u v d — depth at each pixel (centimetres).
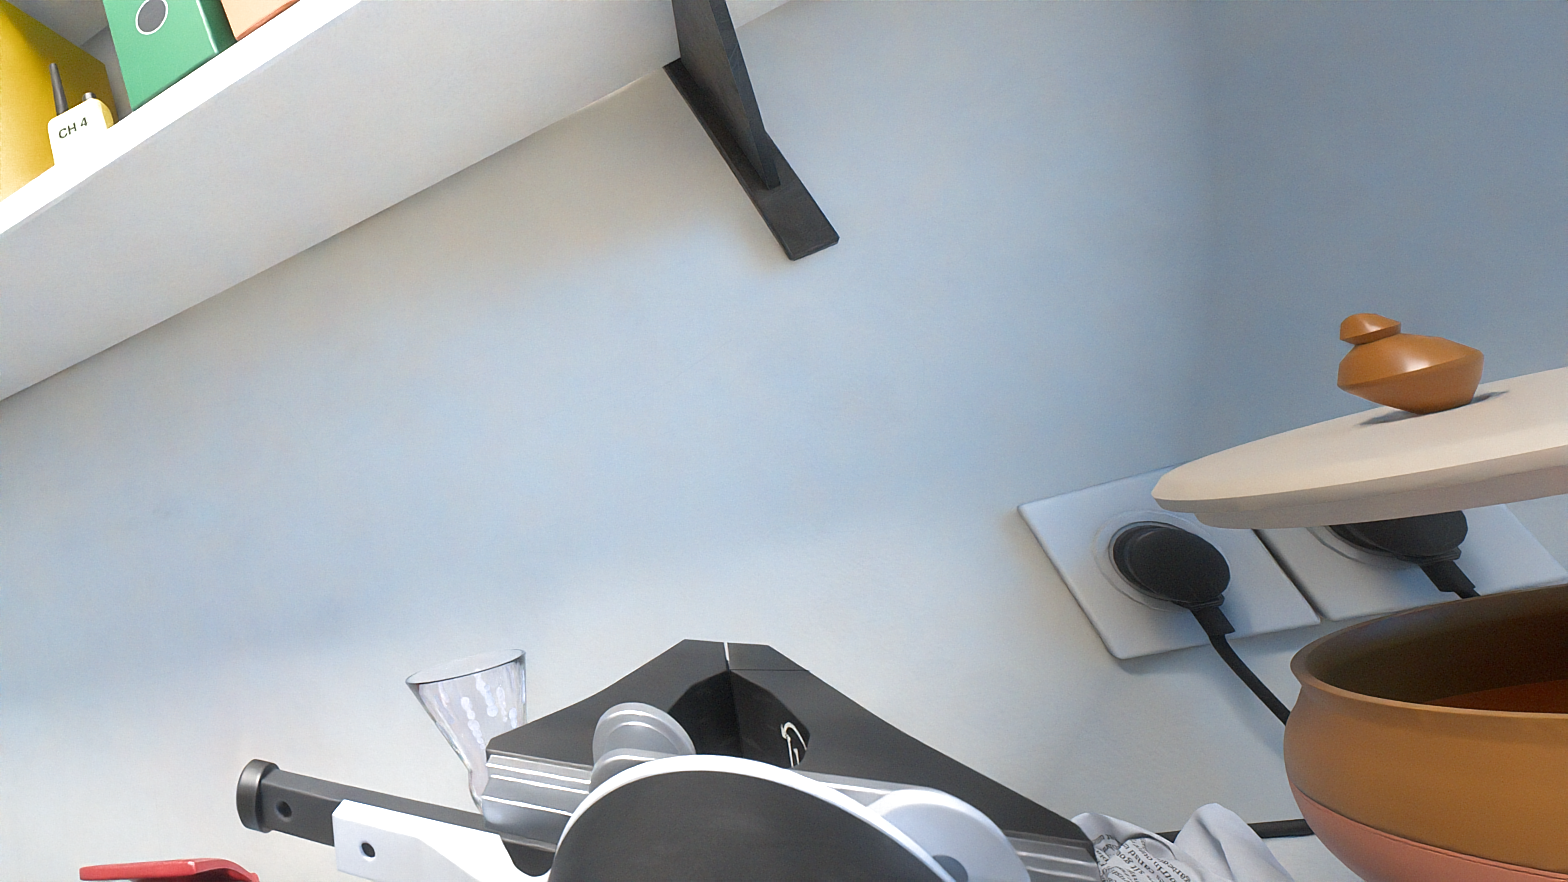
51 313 73.3
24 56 81.4
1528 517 30.1
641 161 58.8
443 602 59.5
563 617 54.1
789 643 45.9
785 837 8.4
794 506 47.6
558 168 62.6
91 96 70.9
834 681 44.0
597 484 55.1
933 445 44.0
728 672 17.0
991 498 41.8
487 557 58.4
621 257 58.0
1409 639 24.8
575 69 55.2
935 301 45.7
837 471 46.7
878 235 48.3
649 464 53.3
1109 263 41.0
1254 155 38.3
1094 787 36.4
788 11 54.7
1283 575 33.8
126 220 60.3
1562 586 23.1
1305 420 35.0
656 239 56.8
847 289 48.7
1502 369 31.5
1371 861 20.1
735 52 43.9
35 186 57.2
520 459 58.8
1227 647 33.6
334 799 14.3
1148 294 39.7
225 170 56.9
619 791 10.4
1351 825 20.7
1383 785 19.9
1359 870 20.7
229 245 68.7
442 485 61.9
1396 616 25.1
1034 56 45.3
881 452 45.5
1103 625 37.2
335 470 67.9
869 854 8.2
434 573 60.5
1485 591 30.0
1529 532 29.6
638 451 54.0
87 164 54.4
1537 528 29.9
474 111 57.4
